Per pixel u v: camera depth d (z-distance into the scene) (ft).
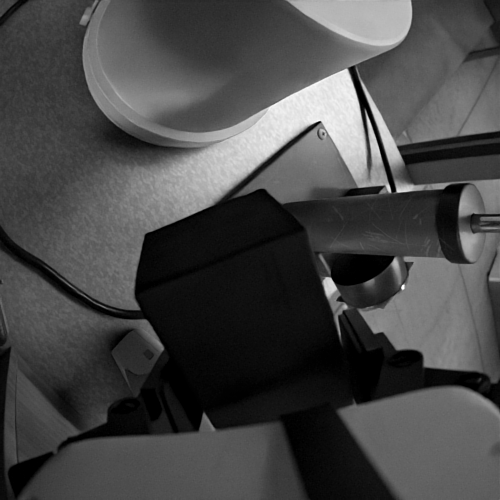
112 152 0.937
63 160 0.866
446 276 5.143
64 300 0.876
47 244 0.851
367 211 0.850
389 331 4.388
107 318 0.939
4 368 0.653
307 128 1.269
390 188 1.398
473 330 5.878
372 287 0.962
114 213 0.947
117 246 0.954
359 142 1.426
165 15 0.527
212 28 0.508
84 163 0.897
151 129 0.863
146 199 0.993
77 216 0.893
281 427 0.225
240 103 0.741
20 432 0.439
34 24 0.768
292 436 0.203
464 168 1.364
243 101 0.730
